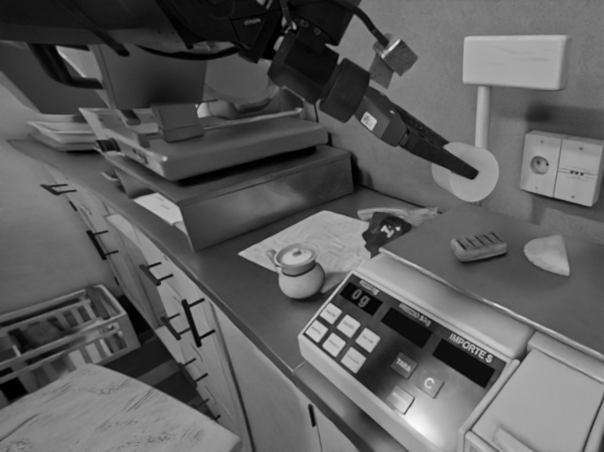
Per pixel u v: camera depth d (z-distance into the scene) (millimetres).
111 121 1072
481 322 458
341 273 748
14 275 1766
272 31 323
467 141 887
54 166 1390
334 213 1007
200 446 458
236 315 637
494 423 337
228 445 454
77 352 1794
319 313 537
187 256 813
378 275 551
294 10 332
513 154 818
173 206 1033
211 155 866
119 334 1856
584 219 760
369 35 984
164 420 491
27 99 1504
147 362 1693
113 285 1955
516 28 724
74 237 1812
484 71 625
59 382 569
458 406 394
